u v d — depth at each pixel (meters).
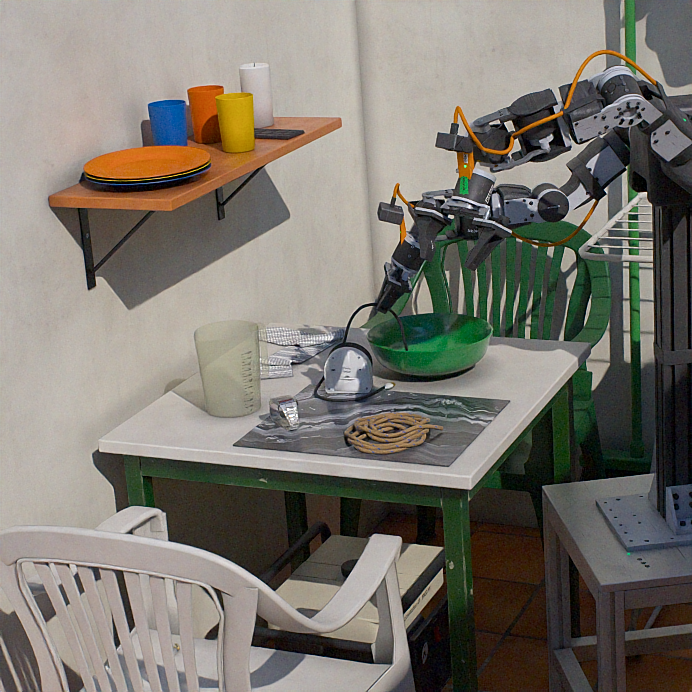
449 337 3.339
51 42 2.894
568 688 3.270
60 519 3.010
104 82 3.054
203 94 3.218
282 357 3.384
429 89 4.026
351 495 2.886
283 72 3.708
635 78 2.647
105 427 3.129
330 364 3.145
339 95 3.983
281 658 2.869
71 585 2.459
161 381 3.306
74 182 2.985
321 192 3.925
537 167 3.977
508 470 3.622
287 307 3.798
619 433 4.102
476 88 3.978
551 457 3.551
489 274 4.110
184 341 3.379
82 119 2.996
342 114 4.005
